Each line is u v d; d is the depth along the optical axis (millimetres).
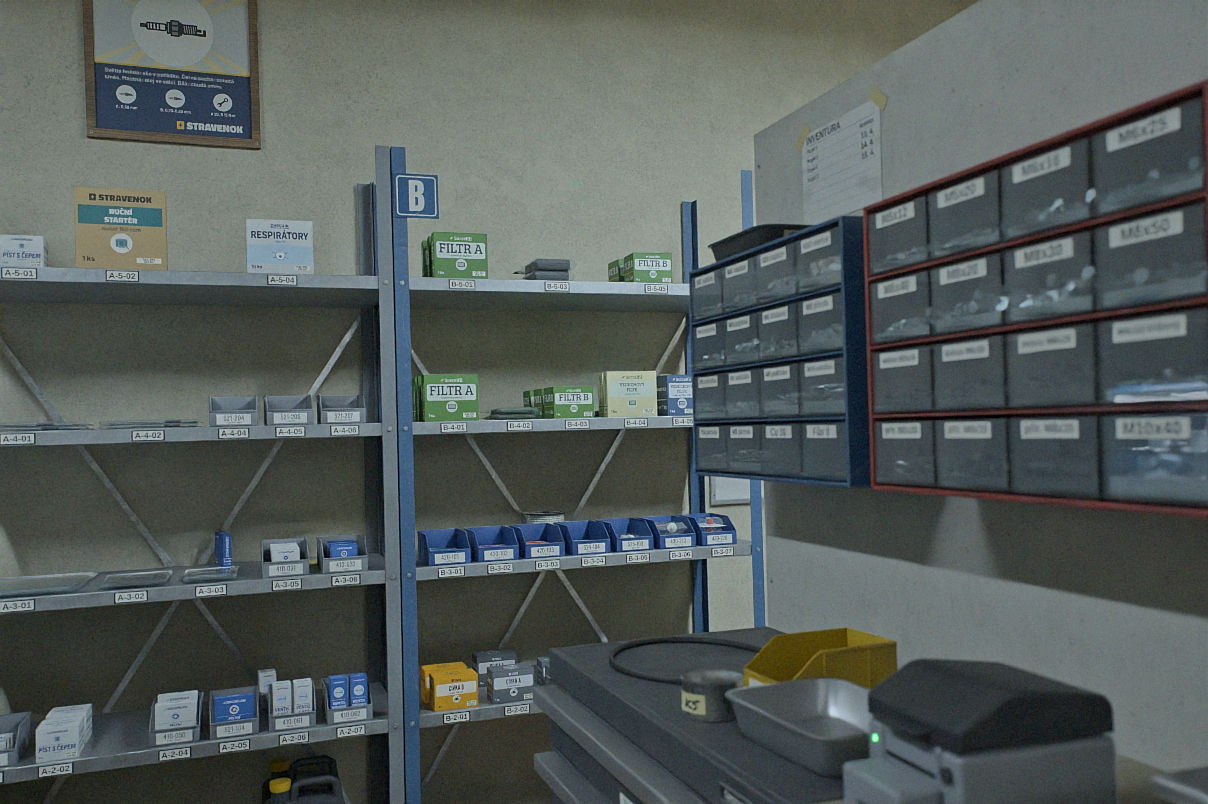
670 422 2753
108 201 2317
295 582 2415
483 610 2980
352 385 2870
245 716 2405
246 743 2371
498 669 2611
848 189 1516
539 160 3072
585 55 3130
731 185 3288
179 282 2348
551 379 3067
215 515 2741
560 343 3080
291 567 2432
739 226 3294
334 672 2835
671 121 3222
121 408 2671
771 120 3343
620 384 2723
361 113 2897
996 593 1239
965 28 1273
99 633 2642
